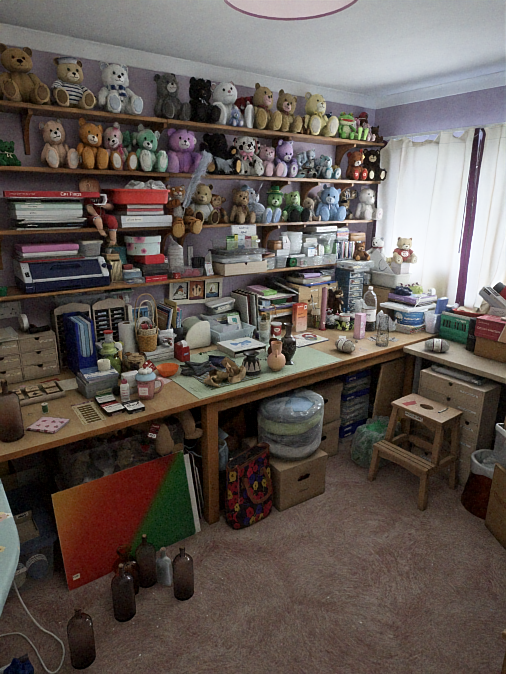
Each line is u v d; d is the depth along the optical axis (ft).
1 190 7.634
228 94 9.038
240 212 9.412
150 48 8.178
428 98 10.916
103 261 8.086
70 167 7.436
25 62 6.833
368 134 11.132
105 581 6.852
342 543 7.641
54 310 8.188
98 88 8.137
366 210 11.582
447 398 9.478
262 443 8.180
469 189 10.116
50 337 7.986
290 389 8.476
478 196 9.989
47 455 8.608
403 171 11.292
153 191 8.240
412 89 11.081
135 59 8.352
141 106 7.766
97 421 6.500
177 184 9.420
